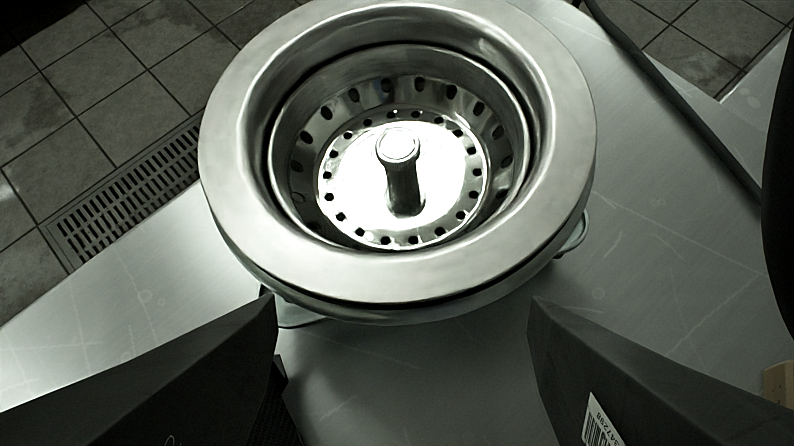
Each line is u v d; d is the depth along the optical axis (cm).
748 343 19.1
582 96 15.8
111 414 6.3
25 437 5.7
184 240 21.8
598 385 8.4
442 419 18.5
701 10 138.7
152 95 134.3
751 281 20.1
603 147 22.9
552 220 14.0
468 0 18.0
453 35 18.3
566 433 9.7
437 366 19.3
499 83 17.8
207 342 8.7
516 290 20.4
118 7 148.2
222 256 21.5
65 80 137.8
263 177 16.7
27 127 131.8
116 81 136.8
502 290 14.1
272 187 16.6
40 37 144.8
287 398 19.0
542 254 14.4
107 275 21.3
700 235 21.0
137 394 6.8
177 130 129.3
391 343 19.7
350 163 19.1
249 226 14.6
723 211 21.4
